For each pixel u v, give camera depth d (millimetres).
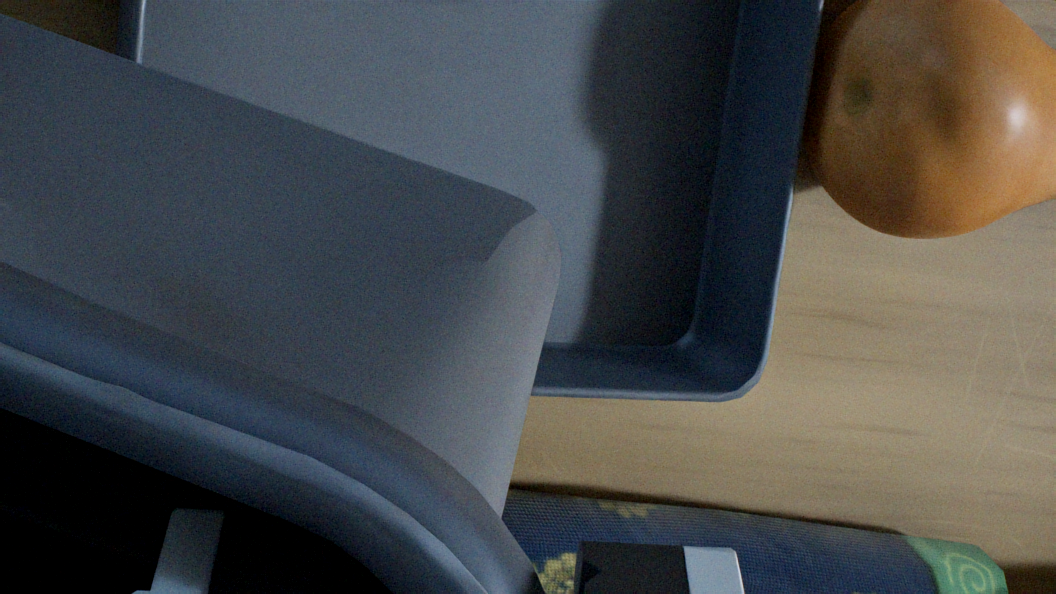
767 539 576
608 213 570
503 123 554
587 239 570
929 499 629
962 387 623
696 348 583
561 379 550
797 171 588
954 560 601
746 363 564
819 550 578
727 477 606
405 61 541
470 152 553
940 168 530
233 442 169
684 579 190
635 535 559
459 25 543
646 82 563
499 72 550
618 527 560
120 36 511
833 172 549
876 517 625
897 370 615
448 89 547
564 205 565
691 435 599
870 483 622
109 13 519
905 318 611
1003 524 640
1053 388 633
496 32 547
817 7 539
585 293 573
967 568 599
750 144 564
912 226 546
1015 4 596
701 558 193
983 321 619
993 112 525
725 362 571
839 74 547
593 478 593
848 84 545
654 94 565
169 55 523
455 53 545
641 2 557
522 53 551
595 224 569
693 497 604
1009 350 625
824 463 615
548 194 563
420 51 542
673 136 570
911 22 533
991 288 617
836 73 547
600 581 189
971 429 628
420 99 545
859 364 610
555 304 572
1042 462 638
